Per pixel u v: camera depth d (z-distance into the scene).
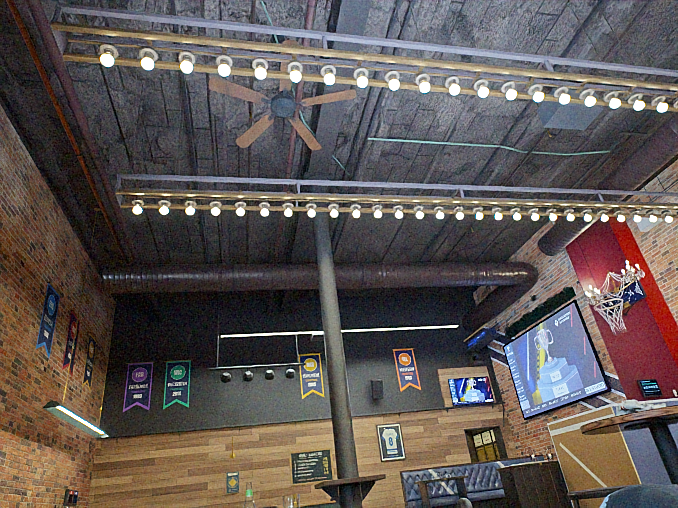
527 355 10.210
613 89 4.489
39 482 6.567
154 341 10.386
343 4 4.489
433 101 6.295
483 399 11.052
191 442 9.496
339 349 5.523
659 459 5.854
